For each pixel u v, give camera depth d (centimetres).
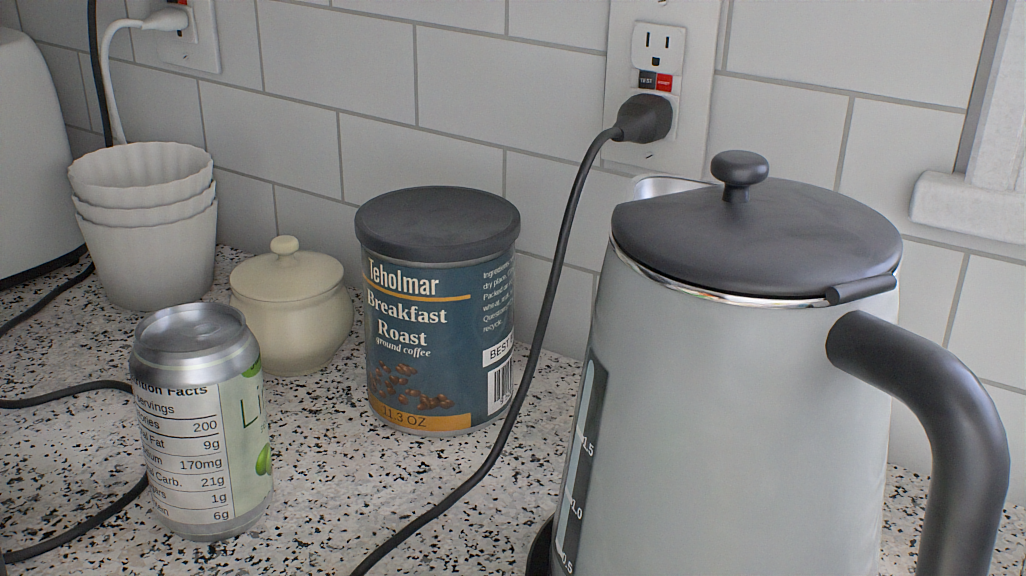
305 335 69.3
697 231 40.5
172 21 81.0
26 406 68.0
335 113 78.6
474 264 60.9
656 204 43.1
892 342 36.2
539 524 58.5
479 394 65.2
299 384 71.3
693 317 38.8
